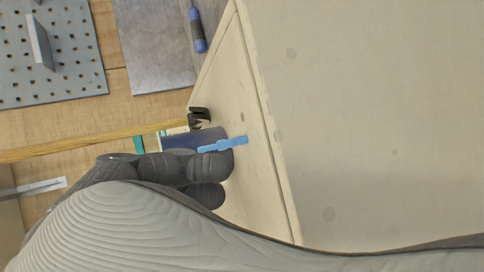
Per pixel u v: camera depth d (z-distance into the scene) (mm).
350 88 254
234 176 390
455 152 282
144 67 720
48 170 657
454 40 297
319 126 241
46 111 667
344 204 240
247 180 331
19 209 628
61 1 682
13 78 638
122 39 711
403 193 259
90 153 685
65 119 677
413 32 282
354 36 261
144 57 722
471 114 294
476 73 302
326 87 247
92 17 717
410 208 260
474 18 310
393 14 277
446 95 286
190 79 751
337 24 257
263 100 235
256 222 334
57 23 675
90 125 691
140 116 726
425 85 280
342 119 248
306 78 242
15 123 647
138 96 730
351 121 251
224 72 322
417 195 264
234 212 446
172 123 445
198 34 551
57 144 394
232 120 335
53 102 667
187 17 691
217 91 375
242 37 248
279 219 257
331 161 241
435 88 283
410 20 282
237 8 250
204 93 464
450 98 288
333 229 235
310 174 234
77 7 691
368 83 260
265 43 234
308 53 245
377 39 268
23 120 652
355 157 248
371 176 251
